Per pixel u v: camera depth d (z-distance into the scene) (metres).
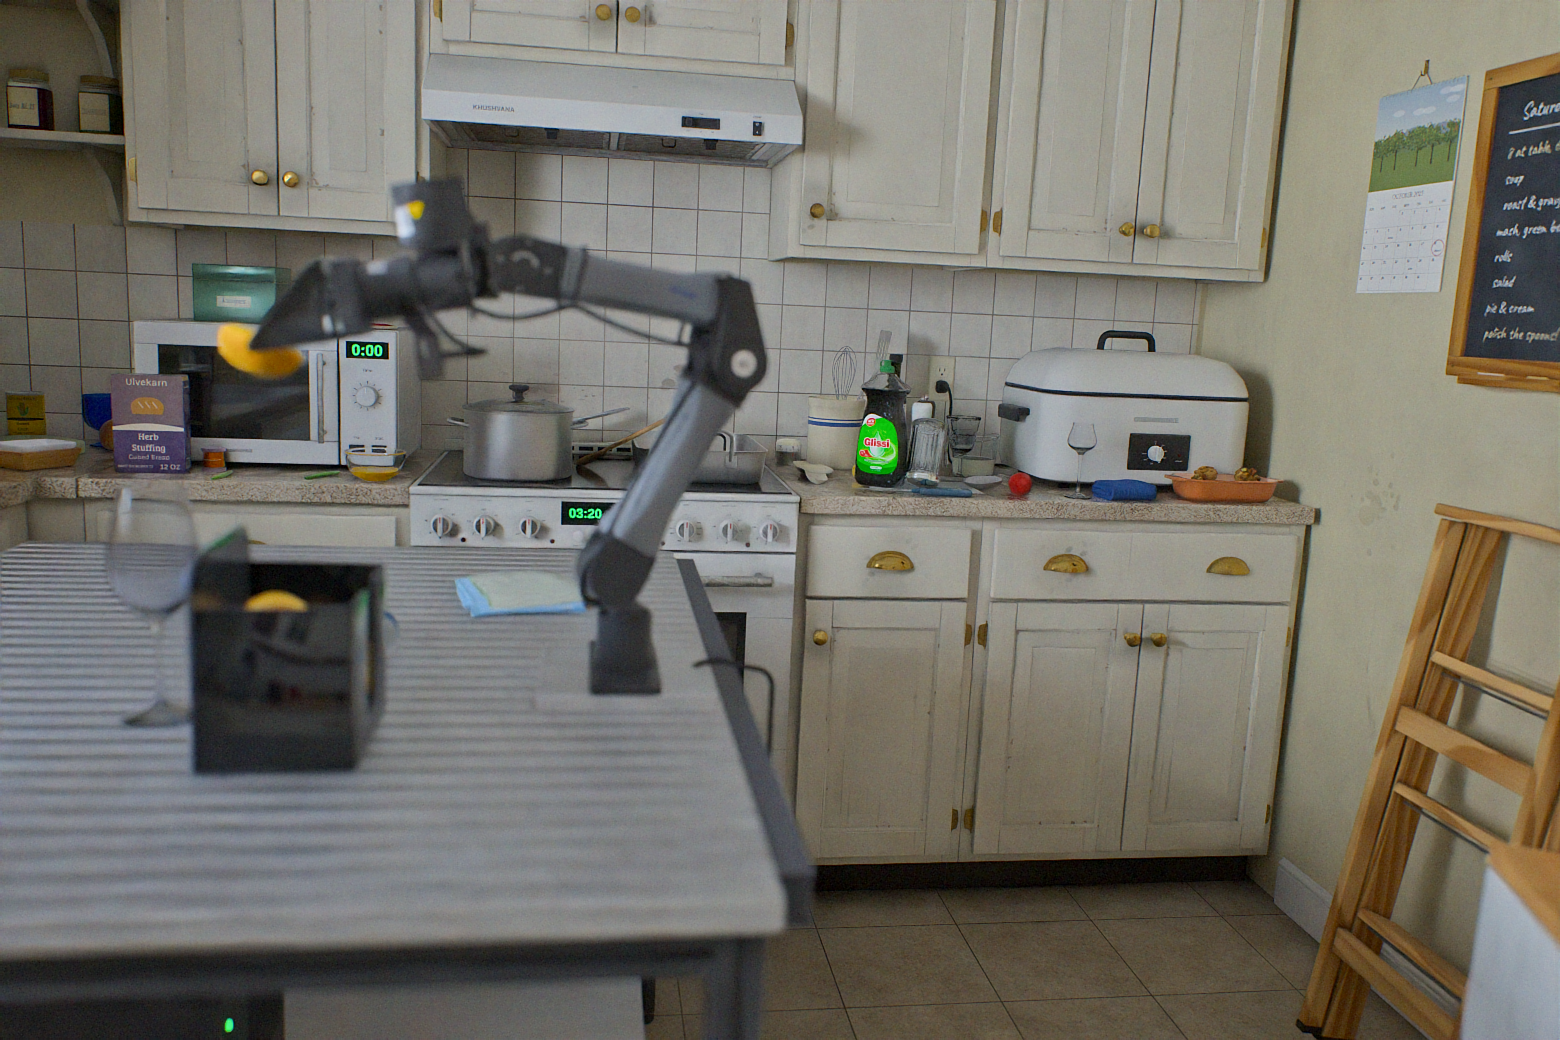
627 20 2.601
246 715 1.061
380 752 1.145
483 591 1.718
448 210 1.186
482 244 1.204
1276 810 2.867
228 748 1.063
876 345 3.125
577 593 1.737
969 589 2.644
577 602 1.710
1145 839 2.787
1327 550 2.690
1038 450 2.812
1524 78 2.125
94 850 0.922
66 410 2.870
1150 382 2.775
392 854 0.938
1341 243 2.662
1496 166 2.197
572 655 1.430
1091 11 2.743
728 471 2.581
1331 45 2.713
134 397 2.381
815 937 2.591
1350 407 2.619
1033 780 2.723
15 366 2.838
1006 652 2.659
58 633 1.480
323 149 2.562
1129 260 2.851
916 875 2.826
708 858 0.957
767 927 0.895
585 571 1.318
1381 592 2.504
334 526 2.407
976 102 2.738
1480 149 2.227
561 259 1.251
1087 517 2.622
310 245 2.887
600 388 3.042
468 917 0.865
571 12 2.589
